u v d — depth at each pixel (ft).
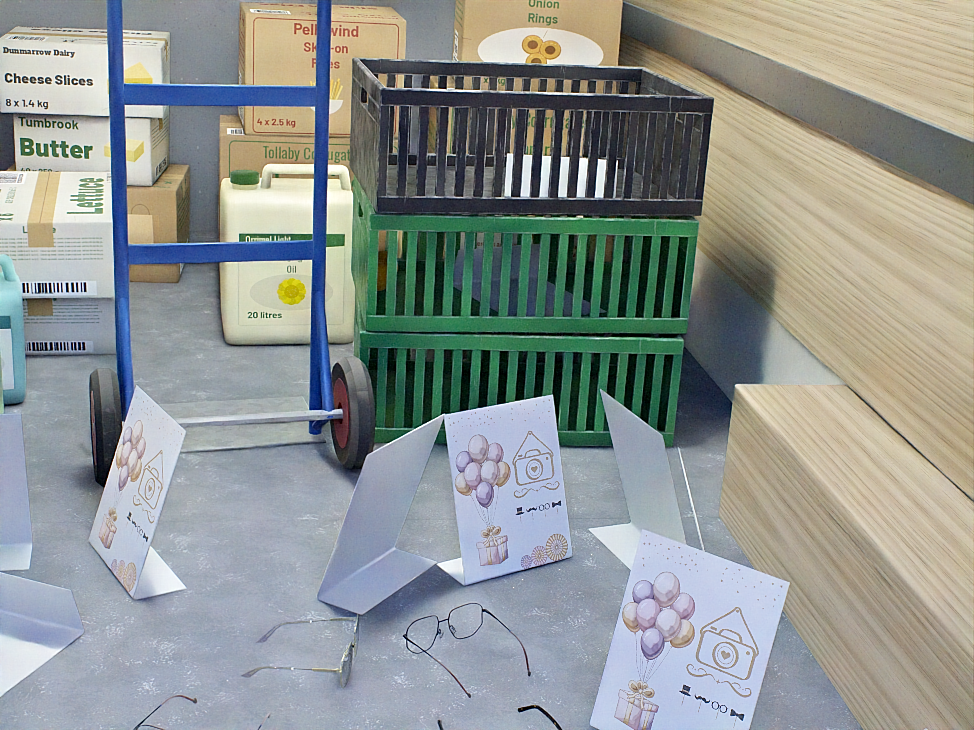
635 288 8.494
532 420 7.184
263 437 8.556
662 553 5.739
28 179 10.477
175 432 6.583
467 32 11.256
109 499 7.036
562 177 8.490
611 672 5.823
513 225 8.236
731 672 5.527
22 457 6.747
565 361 8.547
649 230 8.378
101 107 11.104
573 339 8.498
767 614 5.465
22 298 9.445
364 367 8.037
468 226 8.196
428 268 8.250
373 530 6.911
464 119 7.984
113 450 7.474
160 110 11.184
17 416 6.592
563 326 8.497
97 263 9.474
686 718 5.617
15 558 6.947
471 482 6.975
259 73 11.103
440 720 5.720
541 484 7.210
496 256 9.298
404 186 8.042
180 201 11.620
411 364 9.792
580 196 8.489
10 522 6.983
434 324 8.364
